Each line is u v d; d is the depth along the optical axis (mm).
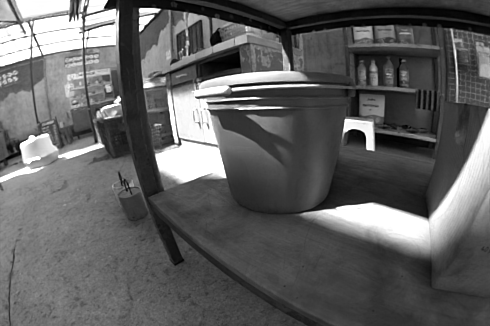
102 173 1230
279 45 1083
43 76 3355
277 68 1116
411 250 185
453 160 171
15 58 2217
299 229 268
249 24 543
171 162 1352
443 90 864
